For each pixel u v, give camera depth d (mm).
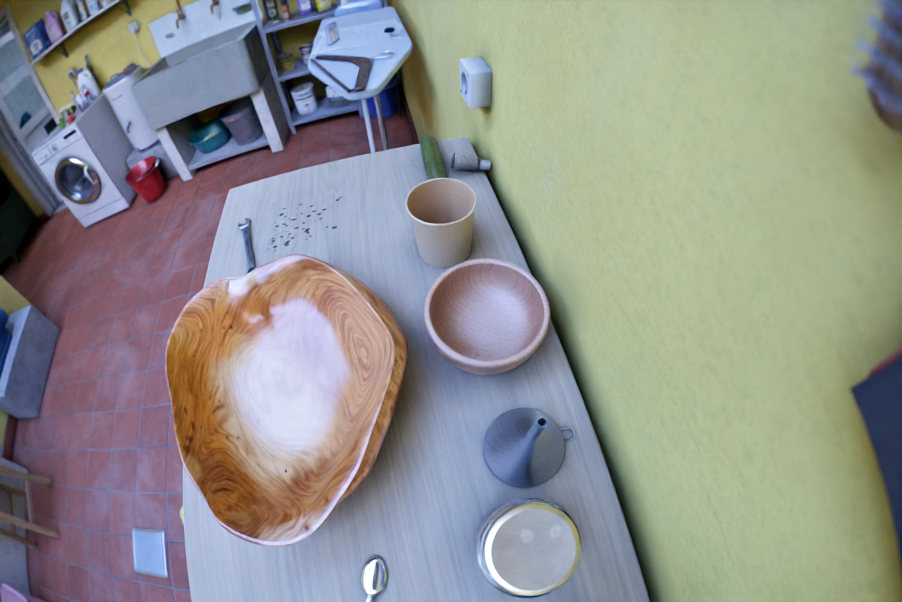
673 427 266
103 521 920
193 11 1661
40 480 883
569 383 436
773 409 157
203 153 2228
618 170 285
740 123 149
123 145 2006
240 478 330
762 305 163
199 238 1848
